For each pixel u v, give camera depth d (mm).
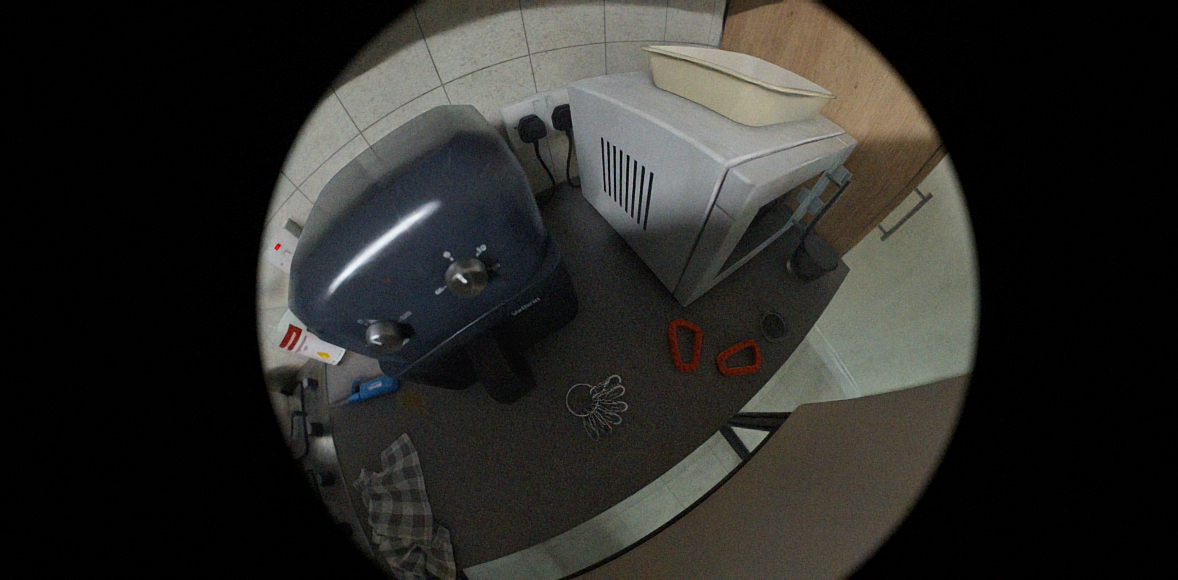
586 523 869
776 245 452
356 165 128
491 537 223
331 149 157
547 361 349
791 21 199
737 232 216
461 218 127
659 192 260
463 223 129
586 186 439
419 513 216
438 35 147
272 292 172
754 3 216
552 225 467
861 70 171
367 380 315
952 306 387
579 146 360
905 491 86
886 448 152
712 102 201
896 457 128
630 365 348
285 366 253
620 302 392
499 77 258
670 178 229
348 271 92
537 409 318
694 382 335
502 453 286
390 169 108
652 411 318
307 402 261
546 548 791
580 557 776
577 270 419
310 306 80
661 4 240
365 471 229
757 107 170
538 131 336
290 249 166
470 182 120
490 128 141
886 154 230
